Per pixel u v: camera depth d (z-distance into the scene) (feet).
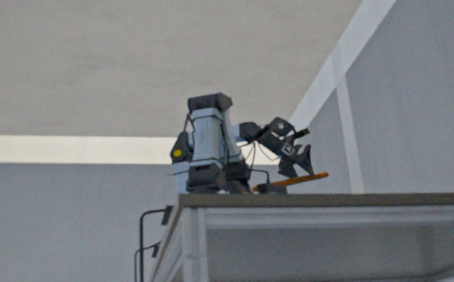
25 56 13.784
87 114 17.124
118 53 13.915
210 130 5.294
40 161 18.172
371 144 11.842
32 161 18.134
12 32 12.746
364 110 12.235
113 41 13.388
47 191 17.772
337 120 13.882
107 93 15.897
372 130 11.802
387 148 11.070
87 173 18.213
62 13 12.185
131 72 14.844
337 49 13.908
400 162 10.497
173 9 12.294
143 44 13.586
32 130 18.056
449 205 4.088
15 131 18.068
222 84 15.705
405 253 5.972
